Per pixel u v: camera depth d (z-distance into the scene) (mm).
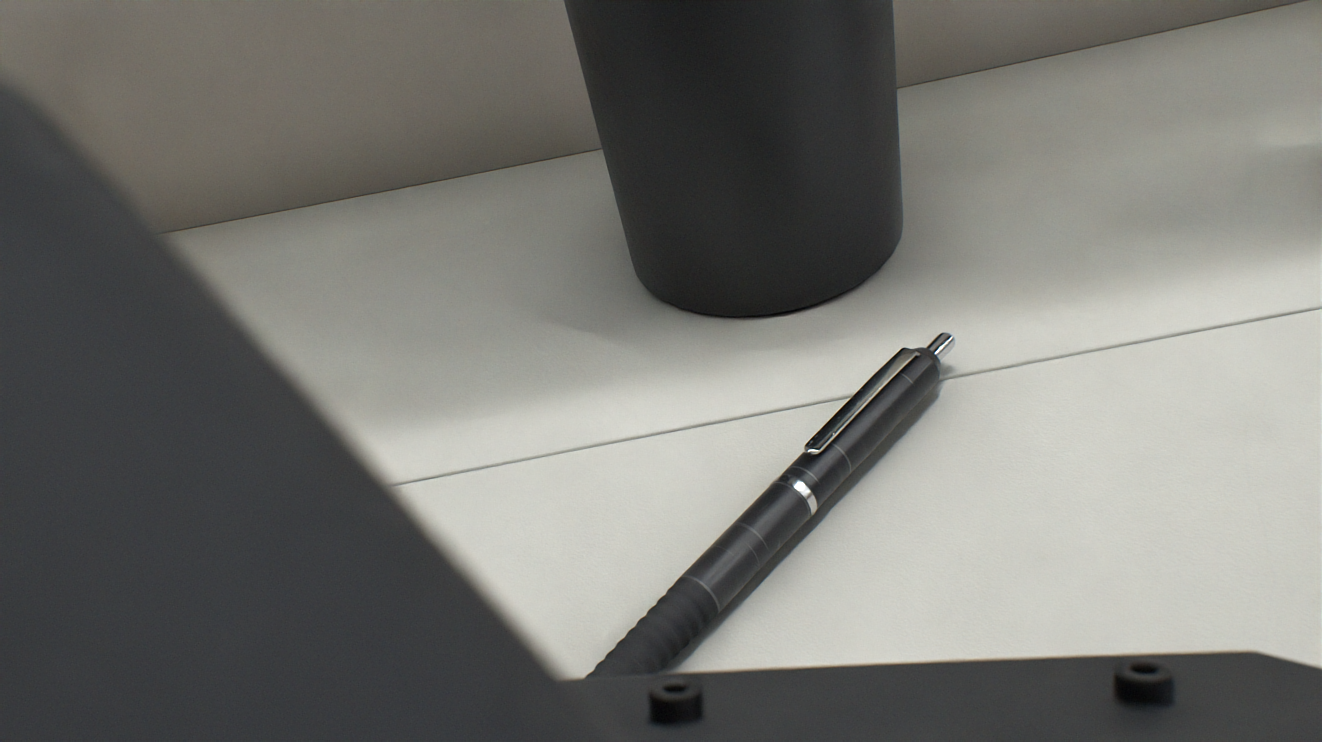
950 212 389
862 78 339
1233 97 410
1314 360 318
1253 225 360
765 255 354
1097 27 445
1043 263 363
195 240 450
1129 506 292
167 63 428
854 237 359
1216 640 263
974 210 388
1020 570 283
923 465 312
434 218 436
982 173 402
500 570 309
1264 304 335
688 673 134
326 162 449
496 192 442
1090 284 353
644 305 379
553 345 372
